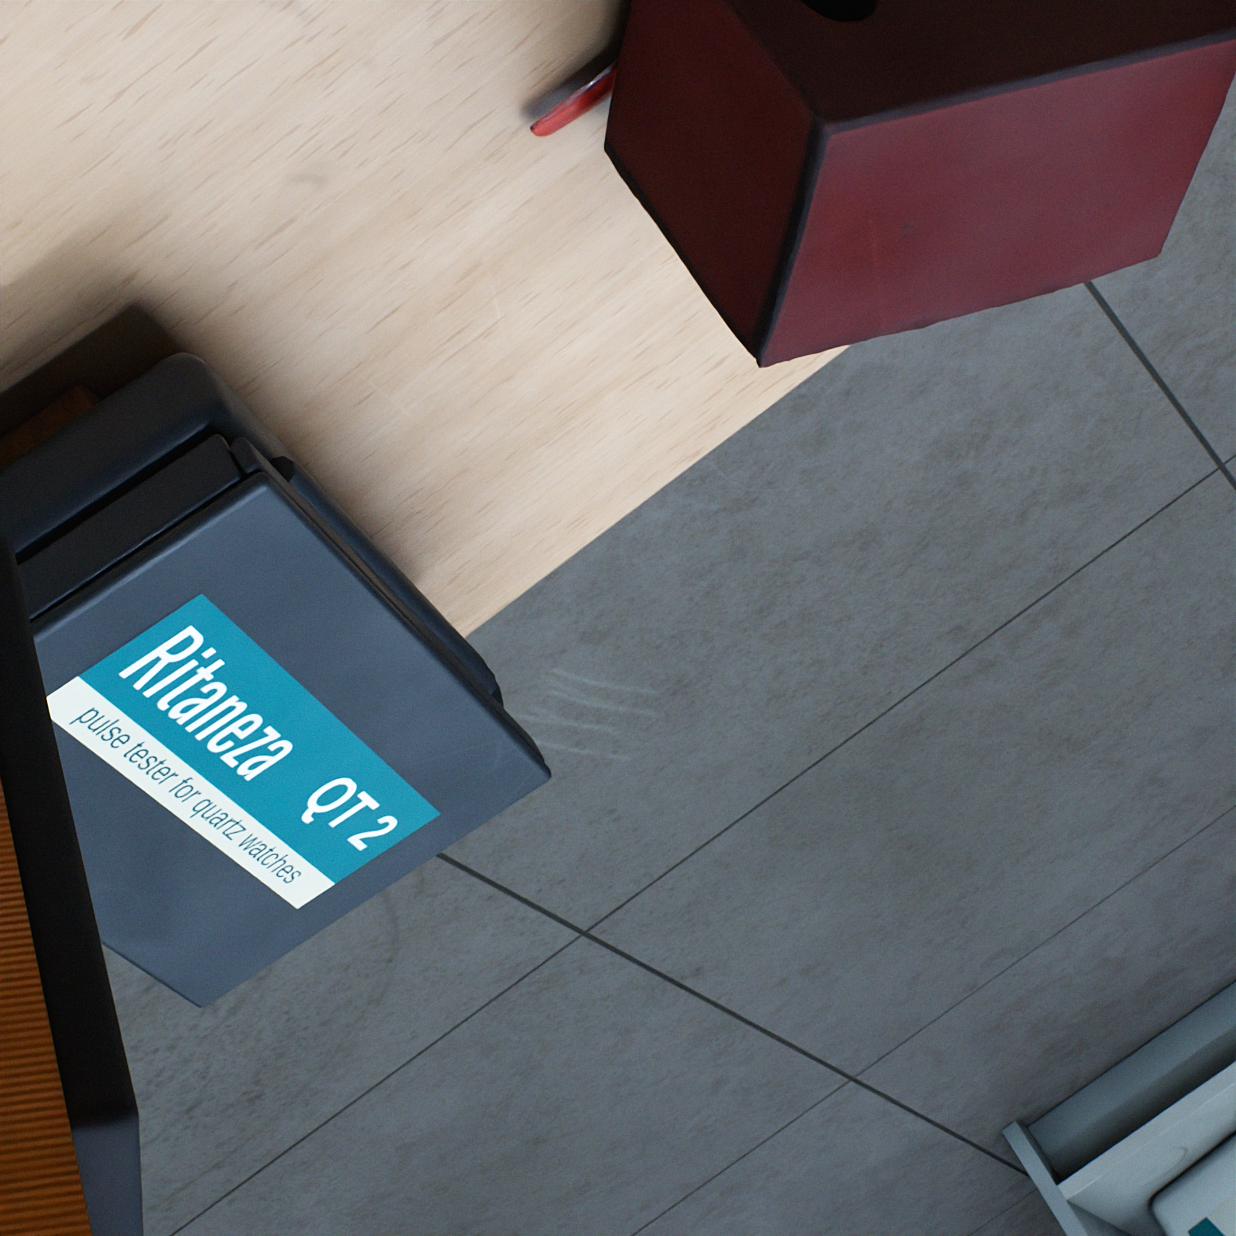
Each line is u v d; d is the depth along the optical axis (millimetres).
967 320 2158
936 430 2249
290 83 491
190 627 500
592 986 2676
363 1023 2532
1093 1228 3401
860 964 2904
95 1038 89
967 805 2751
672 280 576
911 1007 3039
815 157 469
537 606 2180
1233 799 3020
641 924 2630
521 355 572
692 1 487
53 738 102
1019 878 2925
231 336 530
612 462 612
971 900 2912
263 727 532
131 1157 87
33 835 97
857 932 2847
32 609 486
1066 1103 3441
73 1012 90
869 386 2164
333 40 488
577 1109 2855
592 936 2608
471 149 522
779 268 487
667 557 2210
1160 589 2607
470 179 528
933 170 483
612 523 629
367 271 534
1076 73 482
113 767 521
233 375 538
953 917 2922
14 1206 80
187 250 509
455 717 559
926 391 2203
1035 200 502
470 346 563
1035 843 2881
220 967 588
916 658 2499
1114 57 484
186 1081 2466
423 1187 2828
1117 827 2941
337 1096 2609
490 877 2445
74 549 488
